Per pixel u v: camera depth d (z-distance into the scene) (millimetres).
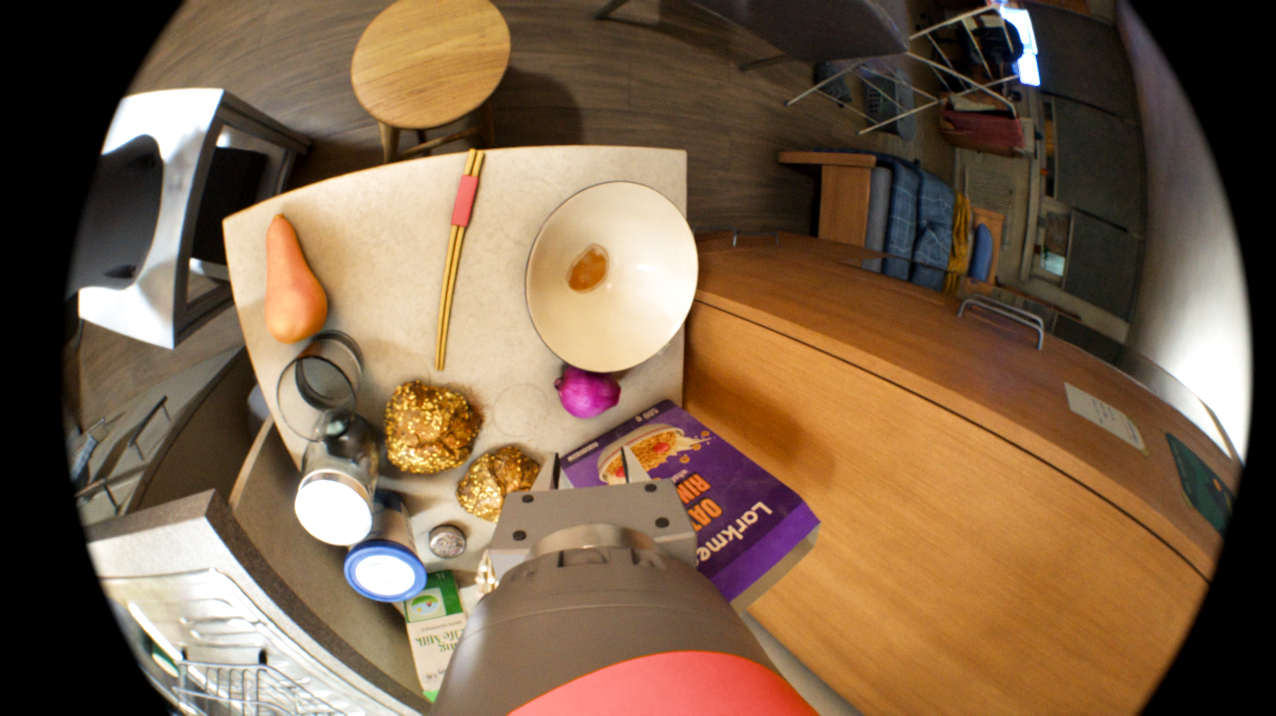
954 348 365
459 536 427
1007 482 228
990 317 502
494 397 413
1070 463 169
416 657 303
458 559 457
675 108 1128
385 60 357
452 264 330
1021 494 214
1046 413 225
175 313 197
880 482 360
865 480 378
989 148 2242
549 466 241
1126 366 303
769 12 689
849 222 1289
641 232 393
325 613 240
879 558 370
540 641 64
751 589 353
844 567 422
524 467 443
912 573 328
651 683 53
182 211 159
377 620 364
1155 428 145
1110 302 1628
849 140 1701
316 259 247
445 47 405
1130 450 141
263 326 228
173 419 231
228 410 417
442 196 302
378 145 695
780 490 387
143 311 136
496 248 354
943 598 289
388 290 304
